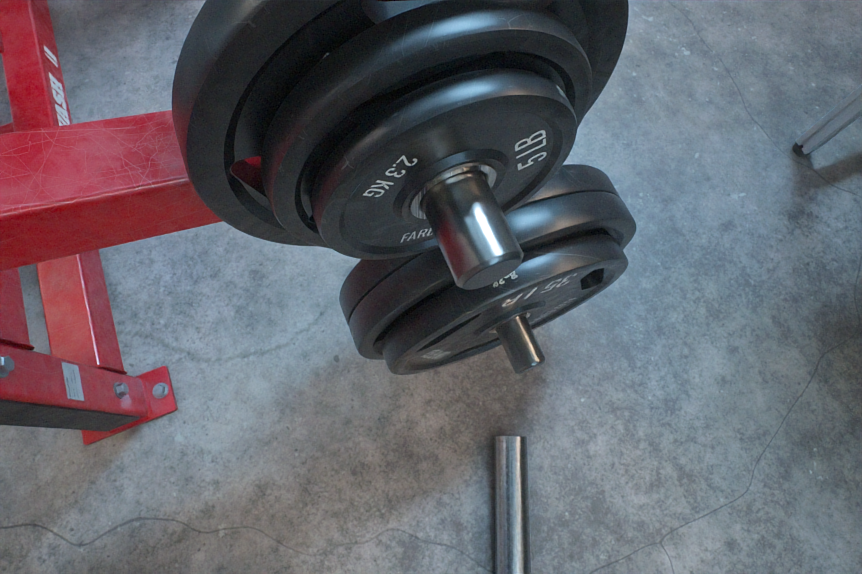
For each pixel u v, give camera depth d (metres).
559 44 0.293
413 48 0.253
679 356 1.021
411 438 0.950
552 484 0.932
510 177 0.384
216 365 0.982
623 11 0.336
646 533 0.909
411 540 0.892
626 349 1.022
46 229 0.378
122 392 0.856
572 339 1.025
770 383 1.009
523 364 0.717
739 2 1.354
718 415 0.984
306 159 0.296
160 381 0.960
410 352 0.649
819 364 1.025
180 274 1.041
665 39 1.300
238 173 0.348
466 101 0.271
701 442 0.966
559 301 0.795
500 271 0.341
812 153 1.198
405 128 0.271
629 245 1.099
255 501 0.904
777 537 0.914
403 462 0.935
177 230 0.447
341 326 1.017
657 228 1.115
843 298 1.076
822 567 0.900
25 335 0.687
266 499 0.906
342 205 0.313
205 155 0.302
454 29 0.256
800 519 0.926
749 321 1.051
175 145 0.404
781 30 1.326
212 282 1.037
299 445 0.939
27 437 0.926
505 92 0.279
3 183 0.358
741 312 1.057
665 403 0.988
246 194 0.362
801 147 1.179
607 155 1.174
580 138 1.187
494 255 0.319
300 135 0.276
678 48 1.291
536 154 0.366
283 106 0.282
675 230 1.115
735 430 0.975
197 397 0.961
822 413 0.992
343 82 0.259
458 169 0.331
